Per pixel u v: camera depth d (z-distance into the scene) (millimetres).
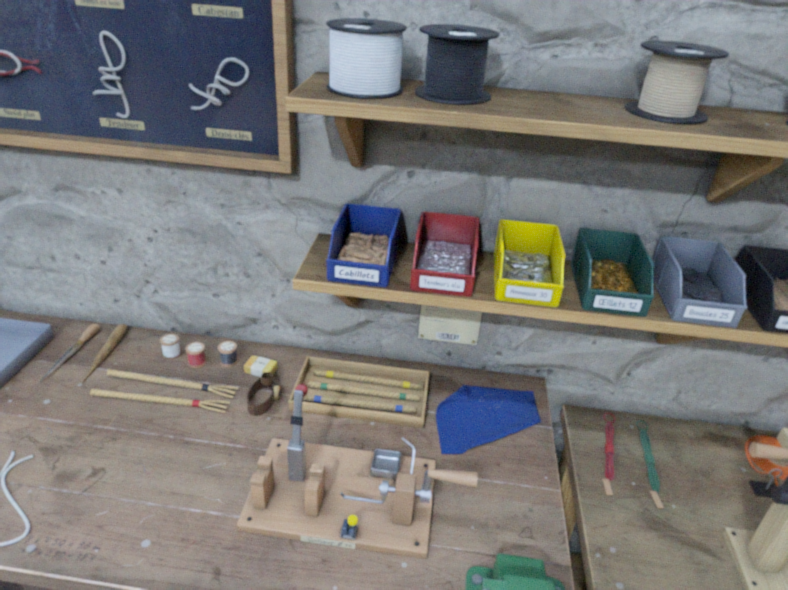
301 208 1364
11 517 1091
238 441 1278
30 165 1395
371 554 1068
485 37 982
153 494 1151
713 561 1186
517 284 1154
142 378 1414
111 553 1041
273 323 1548
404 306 1468
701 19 1066
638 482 1348
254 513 1104
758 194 1215
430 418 1371
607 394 1530
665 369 1467
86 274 1542
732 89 1119
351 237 1318
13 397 1352
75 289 1572
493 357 1515
